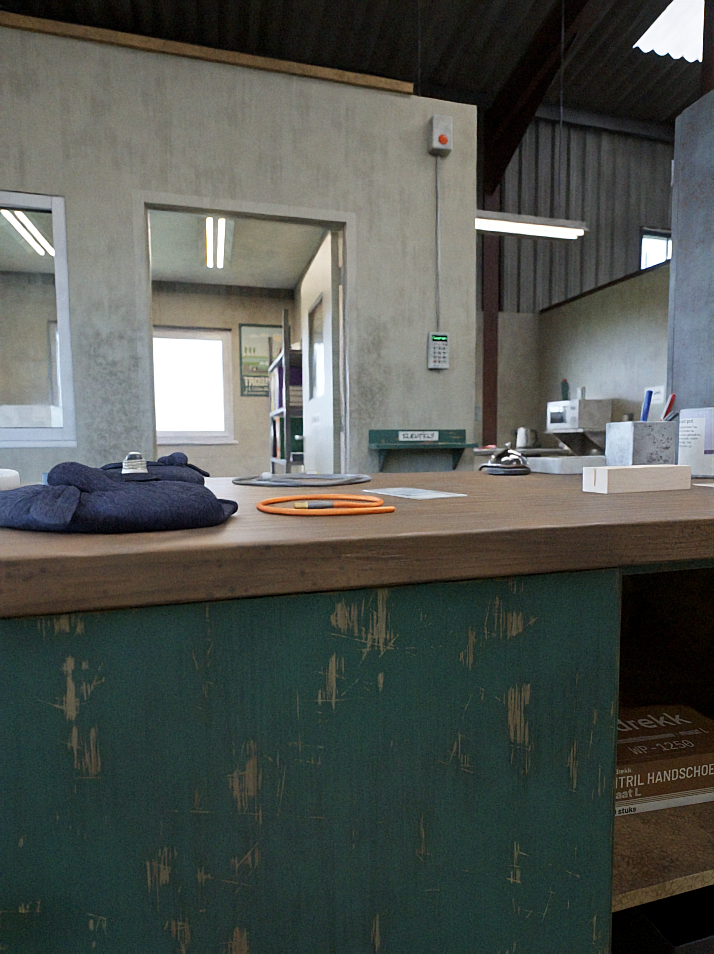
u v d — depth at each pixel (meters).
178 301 4.963
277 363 4.078
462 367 2.616
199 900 0.396
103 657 0.367
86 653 0.364
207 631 0.384
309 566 0.385
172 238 3.897
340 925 0.427
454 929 0.455
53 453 2.178
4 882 0.361
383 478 0.978
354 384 2.478
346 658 0.413
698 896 0.907
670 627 1.136
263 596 0.394
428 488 0.770
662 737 0.706
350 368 2.468
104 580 0.350
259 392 5.209
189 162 2.233
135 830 0.381
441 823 0.445
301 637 0.402
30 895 0.366
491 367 5.834
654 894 0.552
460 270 2.578
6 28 2.034
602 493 0.679
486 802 0.454
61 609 0.345
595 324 5.096
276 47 4.954
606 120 5.936
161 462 0.804
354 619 0.412
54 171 2.109
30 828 0.363
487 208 5.692
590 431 4.723
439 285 2.536
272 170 2.321
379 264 2.473
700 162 1.158
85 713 0.367
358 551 0.393
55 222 2.131
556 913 0.482
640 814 0.654
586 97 5.683
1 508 0.432
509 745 0.456
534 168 5.831
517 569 0.429
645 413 0.826
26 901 0.365
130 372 2.231
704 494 0.656
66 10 4.511
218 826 0.396
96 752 0.370
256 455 5.247
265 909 0.410
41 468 2.171
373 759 0.425
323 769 0.414
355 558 0.393
